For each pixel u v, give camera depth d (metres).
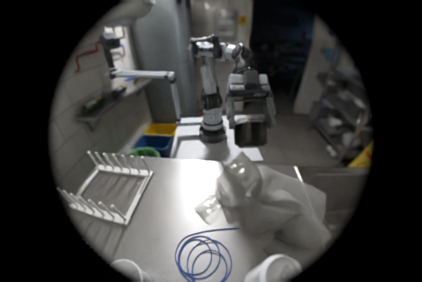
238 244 0.328
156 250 0.317
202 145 0.757
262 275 0.167
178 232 0.353
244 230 0.354
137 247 0.319
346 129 1.907
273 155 1.832
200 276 0.274
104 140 0.980
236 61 0.371
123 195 0.439
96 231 0.339
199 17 1.966
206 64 0.677
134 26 1.110
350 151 1.547
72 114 0.713
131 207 0.395
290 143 2.016
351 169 0.490
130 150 1.298
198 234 0.350
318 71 2.206
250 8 1.814
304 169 0.510
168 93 1.475
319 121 2.105
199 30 2.078
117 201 0.421
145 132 1.508
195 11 1.918
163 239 0.338
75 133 0.744
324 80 2.002
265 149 1.929
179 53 1.231
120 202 0.418
